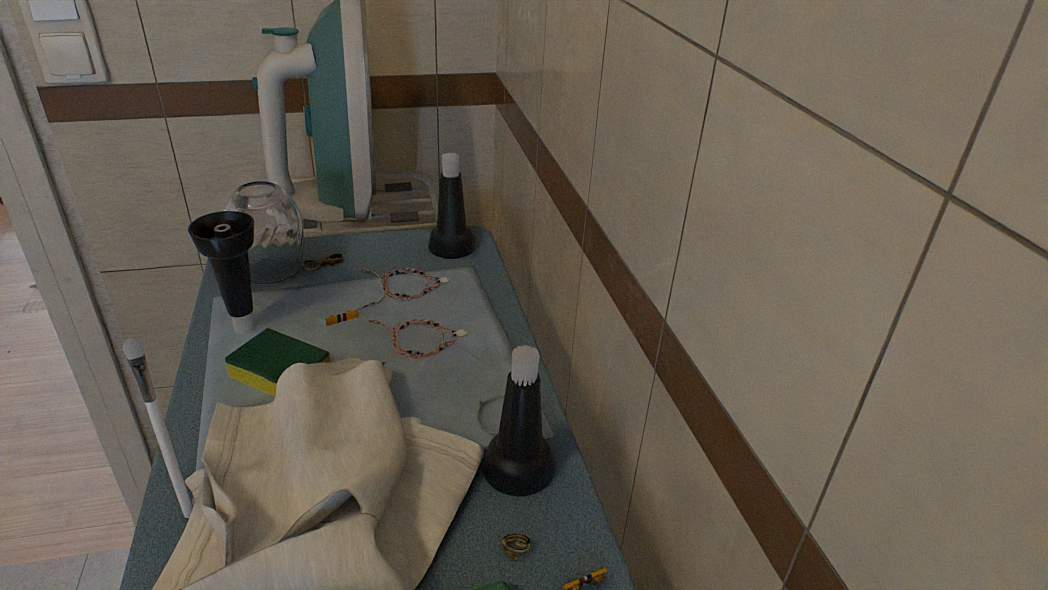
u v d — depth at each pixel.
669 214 0.521
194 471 0.575
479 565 0.511
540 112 0.851
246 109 1.038
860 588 0.347
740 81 0.410
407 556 0.495
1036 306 0.242
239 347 0.672
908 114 0.289
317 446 0.545
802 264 0.368
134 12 0.938
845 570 0.358
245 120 1.047
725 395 0.463
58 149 1.014
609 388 0.693
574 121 0.724
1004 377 0.257
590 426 0.769
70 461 1.780
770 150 0.387
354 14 0.862
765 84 0.386
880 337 0.317
